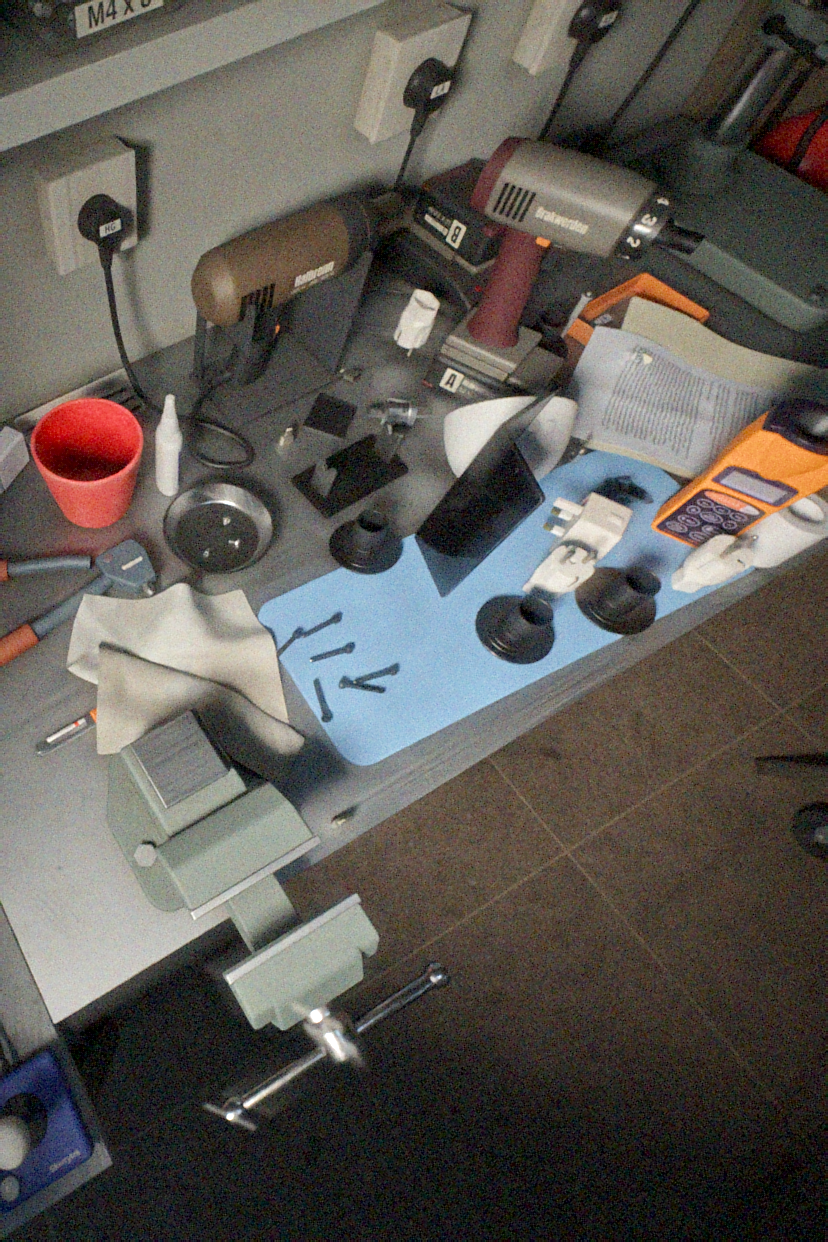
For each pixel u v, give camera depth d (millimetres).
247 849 444
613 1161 1099
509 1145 1117
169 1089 1185
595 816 1331
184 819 485
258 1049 1202
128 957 514
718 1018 1173
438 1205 1091
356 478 685
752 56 710
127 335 752
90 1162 556
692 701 1417
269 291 605
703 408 699
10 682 622
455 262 761
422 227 776
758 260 748
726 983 1194
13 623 649
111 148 550
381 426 722
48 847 555
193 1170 1133
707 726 1392
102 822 561
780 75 705
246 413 738
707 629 1484
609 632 588
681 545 628
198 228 680
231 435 721
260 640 605
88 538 686
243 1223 1098
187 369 779
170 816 487
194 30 383
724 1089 1129
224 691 582
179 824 484
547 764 1382
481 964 1234
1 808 572
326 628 618
